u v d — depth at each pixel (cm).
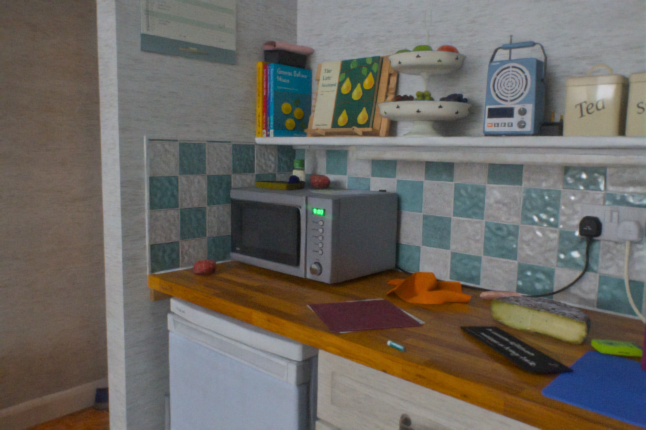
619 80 112.6
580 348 106.5
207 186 172.7
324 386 116.4
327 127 178.3
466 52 151.8
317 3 188.3
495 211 148.9
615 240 128.0
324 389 116.5
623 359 100.1
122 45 148.0
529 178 141.7
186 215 167.9
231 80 176.4
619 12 125.1
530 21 139.1
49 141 240.0
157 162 158.7
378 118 167.1
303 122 191.1
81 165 251.6
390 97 166.7
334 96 177.9
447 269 160.6
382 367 102.5
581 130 118.2
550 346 107.3
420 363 97.3
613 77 113.1
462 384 91.1
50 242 244.6
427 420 98.9
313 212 149.4
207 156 171.6
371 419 108.7
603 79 114.3
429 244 164.2
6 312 233.8
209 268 160.8
